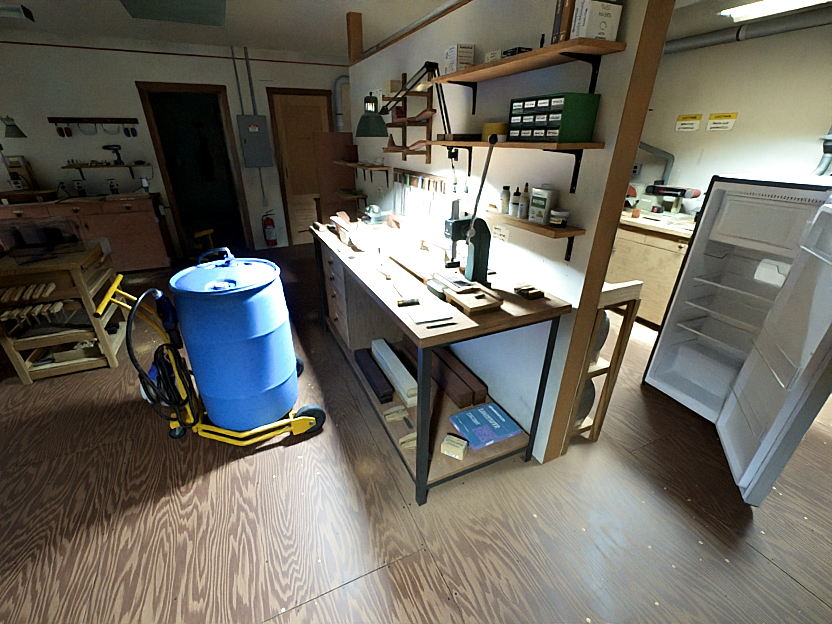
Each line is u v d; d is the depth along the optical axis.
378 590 1.362
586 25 1.074
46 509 1.661
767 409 1.617
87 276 2.483
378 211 2.841
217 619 1.281
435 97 2.175
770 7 1.948
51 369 2.534
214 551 1.491
